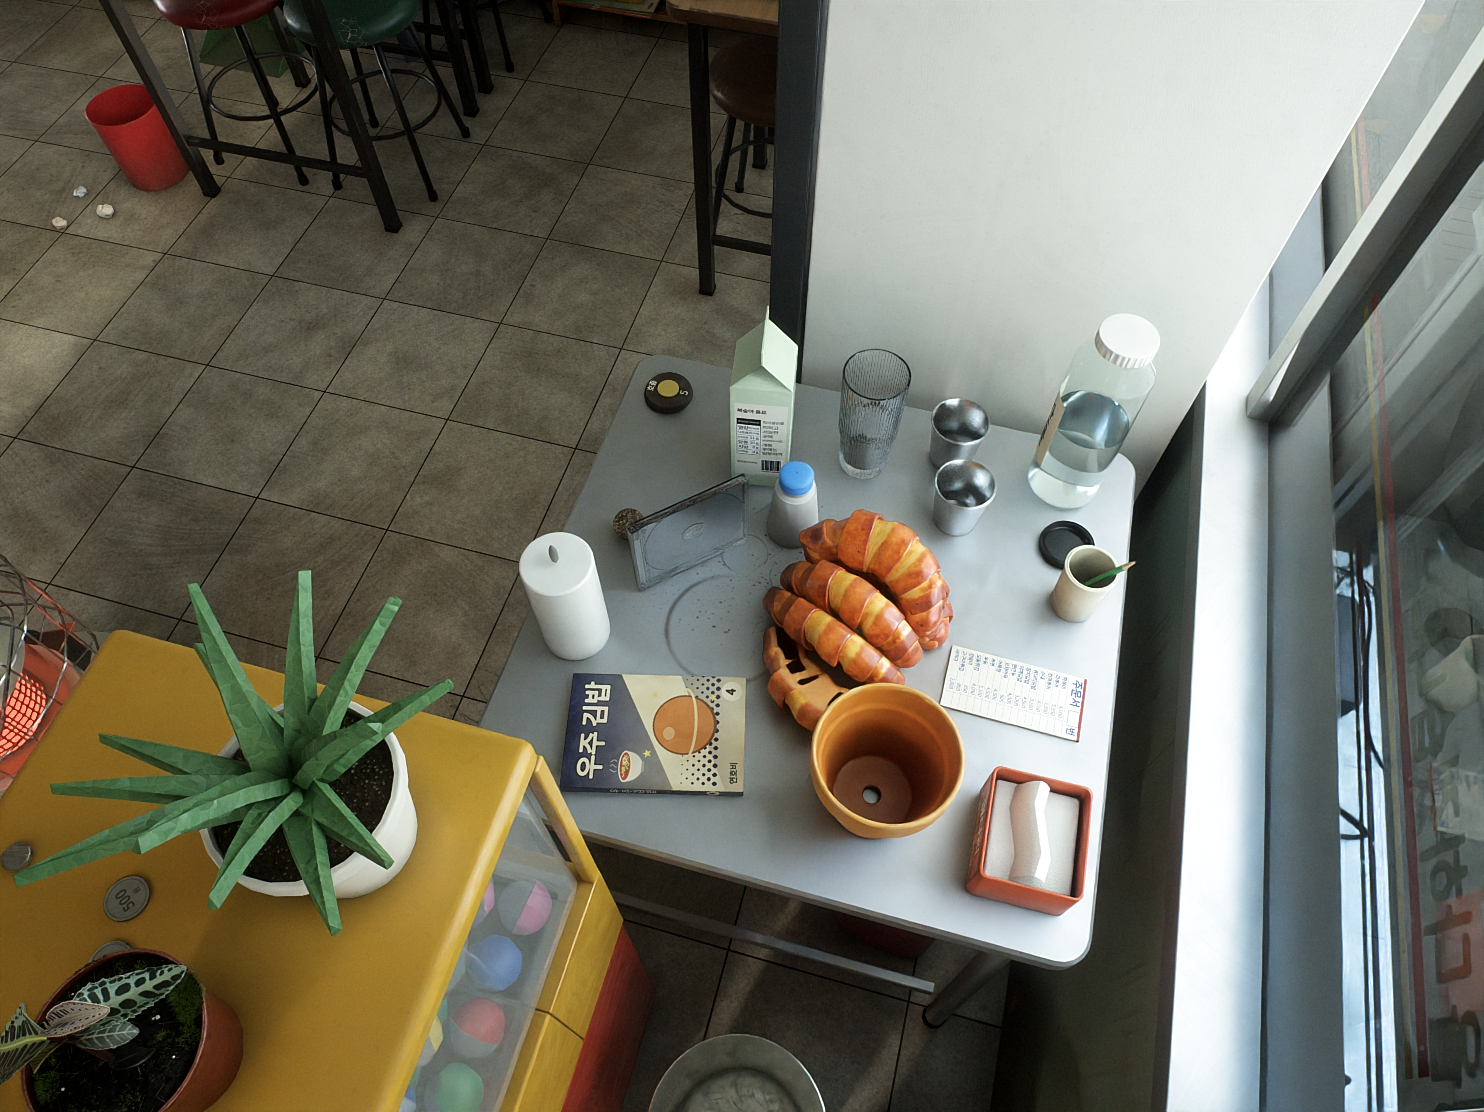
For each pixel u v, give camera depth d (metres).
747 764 1.051
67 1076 0.481
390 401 2.228
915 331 1.273
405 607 1.961
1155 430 1.304
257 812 0.500
